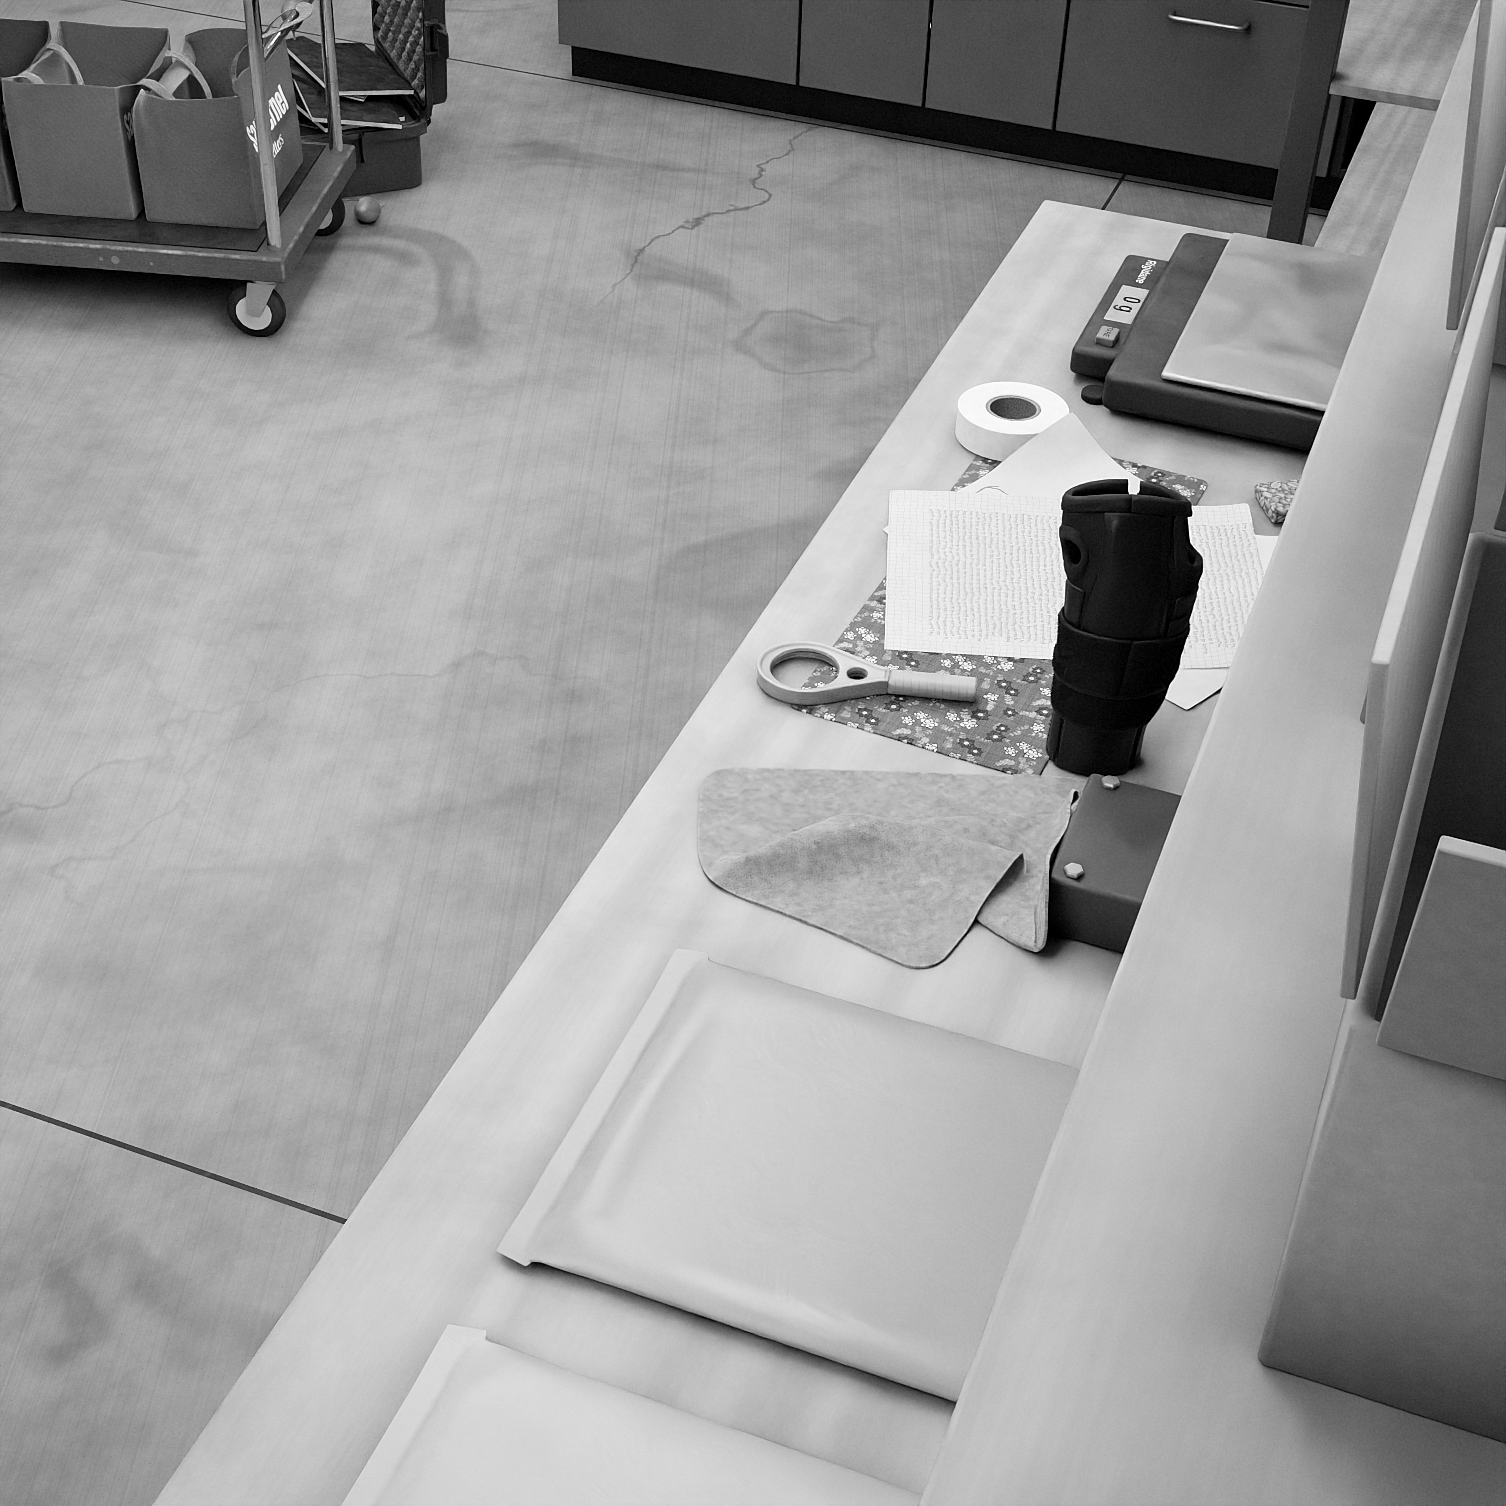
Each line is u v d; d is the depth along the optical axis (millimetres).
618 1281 1101
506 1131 1190
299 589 3171
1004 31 4246
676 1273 1100
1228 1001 539
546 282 3954
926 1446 1043
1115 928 1300
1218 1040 528
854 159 4417
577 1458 1015
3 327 3766
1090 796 1358
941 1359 1064
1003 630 1570
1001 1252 1115
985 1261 1110
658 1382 1067
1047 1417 444
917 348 3796
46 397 3583
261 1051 2456
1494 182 601
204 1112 2383
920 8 4281
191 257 3645
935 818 1388
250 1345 2148
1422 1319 430
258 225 3707
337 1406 1051
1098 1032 530
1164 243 2081
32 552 3227
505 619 3126
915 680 1497
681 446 3516
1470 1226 411
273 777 2834
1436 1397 441
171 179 3674
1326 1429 443
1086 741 1425
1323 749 619
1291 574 689
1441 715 467
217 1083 2416
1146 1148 501
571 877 2698
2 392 3592
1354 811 598
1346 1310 436
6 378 3628
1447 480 414
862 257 4069
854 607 1591
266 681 2995
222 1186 2303
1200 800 600
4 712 2926
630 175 4327
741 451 3509
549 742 2907
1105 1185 492
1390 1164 409
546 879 2694
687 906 1335
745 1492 1003
